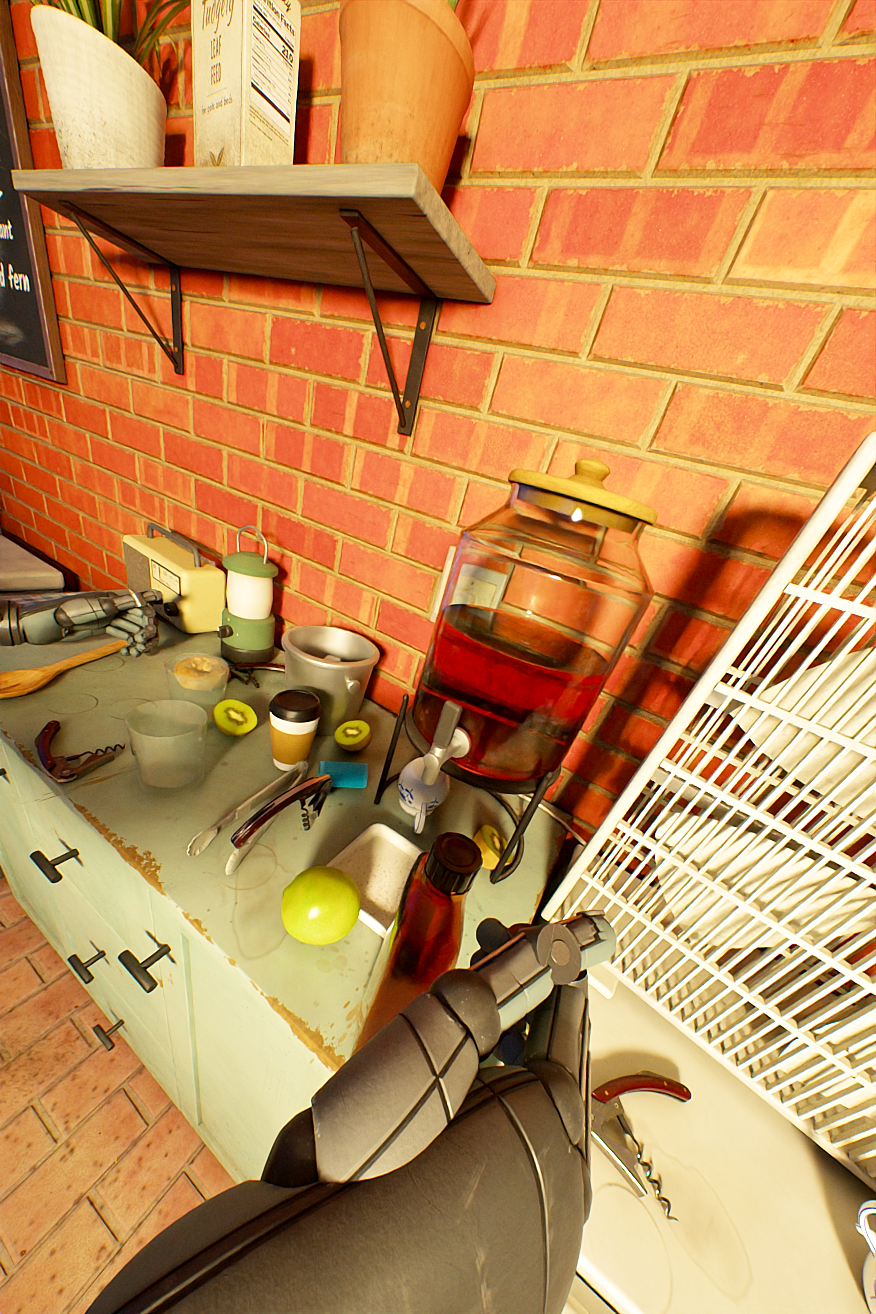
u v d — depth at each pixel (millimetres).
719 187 367
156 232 573
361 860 459
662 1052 391
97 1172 747
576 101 394
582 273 434
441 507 594
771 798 306
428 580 642
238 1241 83
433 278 461
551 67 396
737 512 430
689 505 449
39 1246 671
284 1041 392
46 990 946
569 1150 109
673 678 511
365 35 338
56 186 535
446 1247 87
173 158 631
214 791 492
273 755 544
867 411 366
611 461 472
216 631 860
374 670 763
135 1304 76
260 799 482
